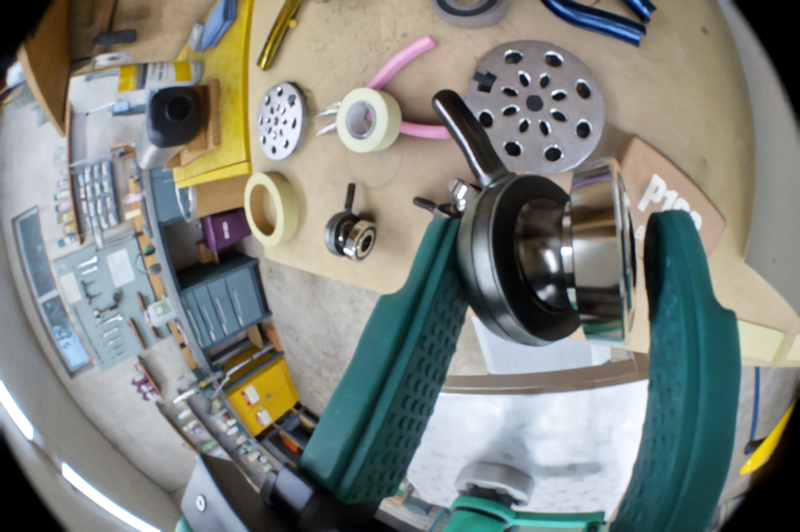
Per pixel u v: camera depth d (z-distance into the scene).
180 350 2.103
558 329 0.053
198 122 0.334
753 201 0.052
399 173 0.229
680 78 0.071
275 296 2.320
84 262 1.151
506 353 0.940
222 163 0.411
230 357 2.673
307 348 2.318
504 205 0.053
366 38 0.194
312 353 2.298
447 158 0.201
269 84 0.281
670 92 0.082
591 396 0.247
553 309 0.053
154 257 1.743
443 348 0.058
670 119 0.091
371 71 0.205
